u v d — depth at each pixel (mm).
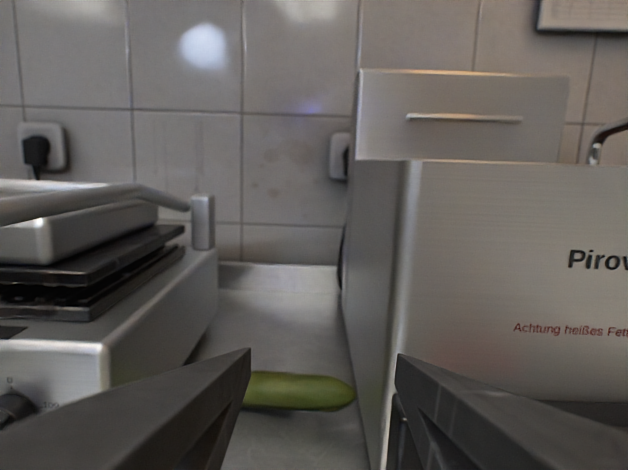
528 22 679
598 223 234
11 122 739
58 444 52
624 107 699
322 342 546
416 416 101
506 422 67
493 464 66
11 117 737
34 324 301
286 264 749
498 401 77
